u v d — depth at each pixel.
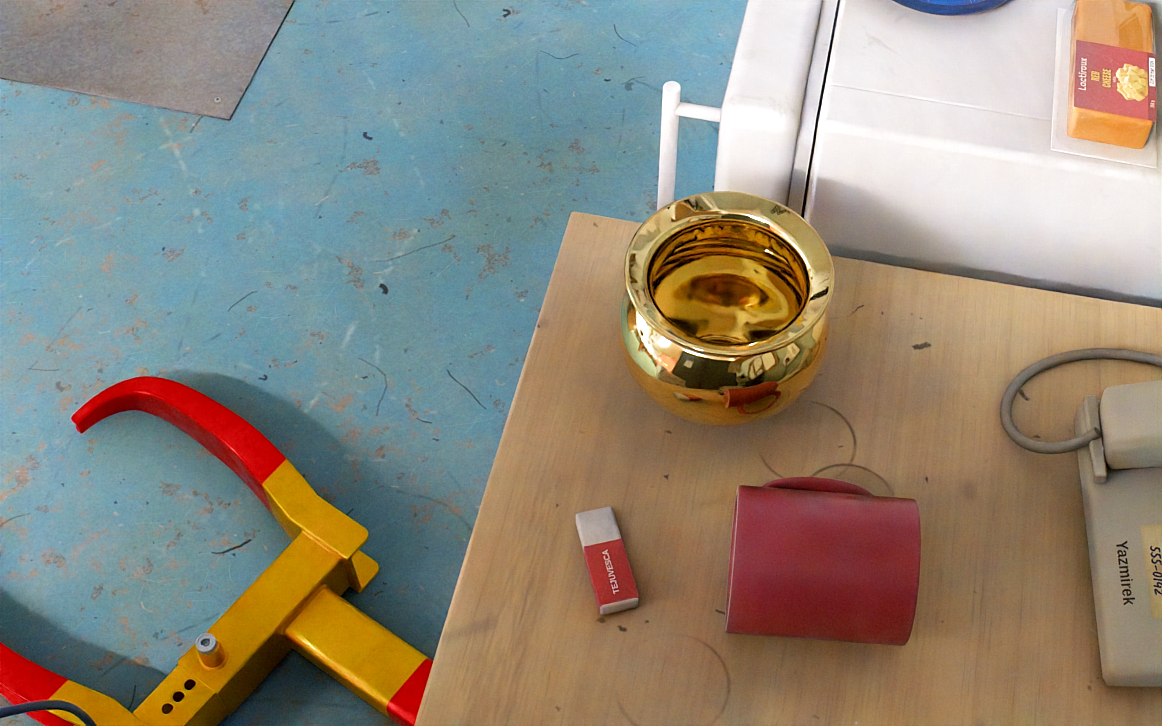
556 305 0.985
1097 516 0.878
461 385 1.810
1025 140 0.994
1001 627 0.850
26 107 2.059
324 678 1.538
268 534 1.649
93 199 1.957
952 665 0.831
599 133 2.111
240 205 1.972
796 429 0.934
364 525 1.669
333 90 2.129
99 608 1.564
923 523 0.894
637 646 0.826
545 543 0.866
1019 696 0.820
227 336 1.828
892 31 1.057
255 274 1.897
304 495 1.598
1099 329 1.004
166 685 1.443
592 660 0.818
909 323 0.997
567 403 0.934
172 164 2.011
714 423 0.881
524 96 2.149
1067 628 0.851
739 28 2.279
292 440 1.736
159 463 1.697
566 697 0.802
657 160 2.085
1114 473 0.896
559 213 2.007
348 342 1.838
